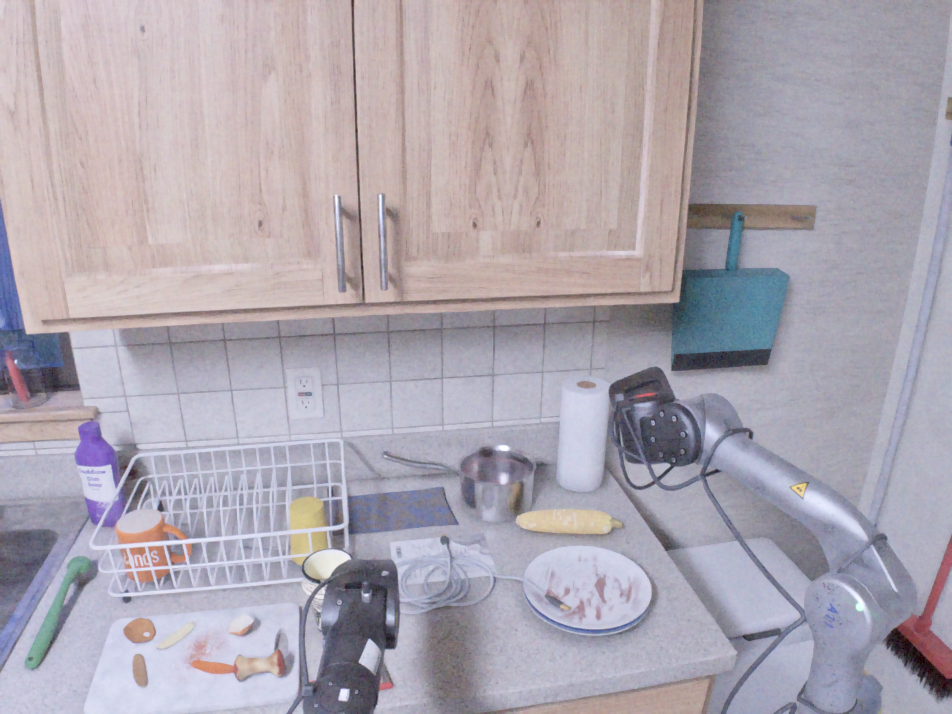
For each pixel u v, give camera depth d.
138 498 1.344
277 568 1.144
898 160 1.408
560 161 0.967
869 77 1.330
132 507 1.311
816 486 0.538
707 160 1.337
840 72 1.316
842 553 0.529
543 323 1.402
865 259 1.480
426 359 1.385
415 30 0.877
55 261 0.892
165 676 0.885
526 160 0.959
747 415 1.571
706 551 1.613
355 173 0.924
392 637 0.721
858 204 1.429
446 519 1.290
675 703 0.986
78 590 1.062
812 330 1.521
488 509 1.275
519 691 0.897
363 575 0.700
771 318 1.405
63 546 1.171
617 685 0.927
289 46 0.857
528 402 1.459
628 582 1.080
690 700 0.990
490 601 1.071
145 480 1.351
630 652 0.959
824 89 1.324
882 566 0.496
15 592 1.259
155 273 0.925
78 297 0.915
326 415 1.391
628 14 0.909
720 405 0.653
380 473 1.435
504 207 0.977
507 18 0.886
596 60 0.925
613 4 0.901
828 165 1.384
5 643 0.928
